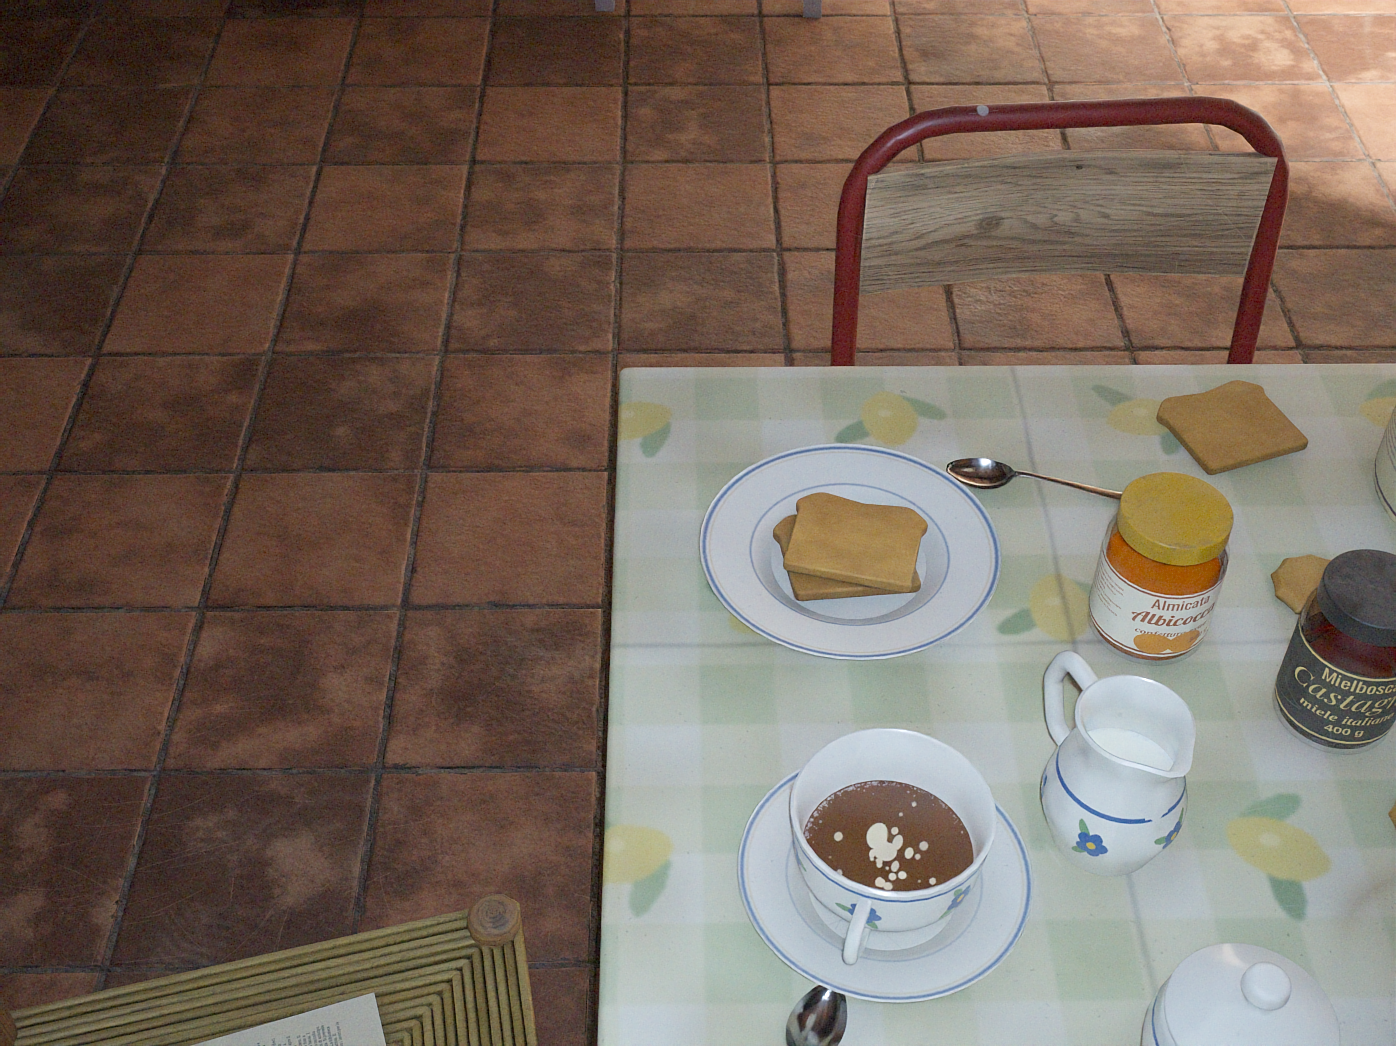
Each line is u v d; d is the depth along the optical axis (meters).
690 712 0.997
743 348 2.471
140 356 2.456
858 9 3.200
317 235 2.668
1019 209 1.425
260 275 2.591
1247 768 0.970
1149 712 0.894
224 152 2.837
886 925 0.845
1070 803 0.885
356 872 1.825
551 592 2.120
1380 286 2.583
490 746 1.946
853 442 1.168
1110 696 0.892
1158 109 1.359
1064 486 1.125
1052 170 1.402
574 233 2.675
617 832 0.936
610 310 2.534
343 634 2.069
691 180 2.783
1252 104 2.962
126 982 1.728
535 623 2.082
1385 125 2.913
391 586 2.126
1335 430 1.179
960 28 3.149
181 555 2.163
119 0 3.213
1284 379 1.219
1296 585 1.060
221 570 2.145
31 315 2.518
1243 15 3.197
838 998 0.856
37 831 1.861
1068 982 0.871
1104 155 1.395
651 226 2.689
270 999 1.223
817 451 1.132
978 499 1.128
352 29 3.139
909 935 0.884
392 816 1.876
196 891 1.806
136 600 2.107
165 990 1.225
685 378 1.217
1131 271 1.475
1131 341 2.486
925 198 1.397
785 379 1.217
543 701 1.994
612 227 2.687
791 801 0.861
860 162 1.370
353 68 3.036
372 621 2.084
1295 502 1.127
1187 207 1.427
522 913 1.788
